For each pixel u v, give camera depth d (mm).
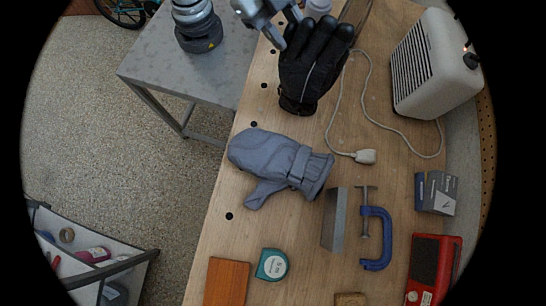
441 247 360
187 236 1285
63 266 727
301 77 404
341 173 509
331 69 374
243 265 437
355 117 550
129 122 1498
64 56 1695
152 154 1430
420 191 472
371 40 625
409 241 463
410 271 429
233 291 422
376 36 630
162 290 1192
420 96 439
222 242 466
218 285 425
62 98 1565
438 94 406
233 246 464
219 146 1309
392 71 550
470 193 426
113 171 1397
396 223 475
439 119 551
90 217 1307
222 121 1497
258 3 286
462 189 456
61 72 1642
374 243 463
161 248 1262
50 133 1478
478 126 416
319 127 542
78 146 1447
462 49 353
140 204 1337
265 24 312
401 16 660
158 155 1429
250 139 471
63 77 1626
